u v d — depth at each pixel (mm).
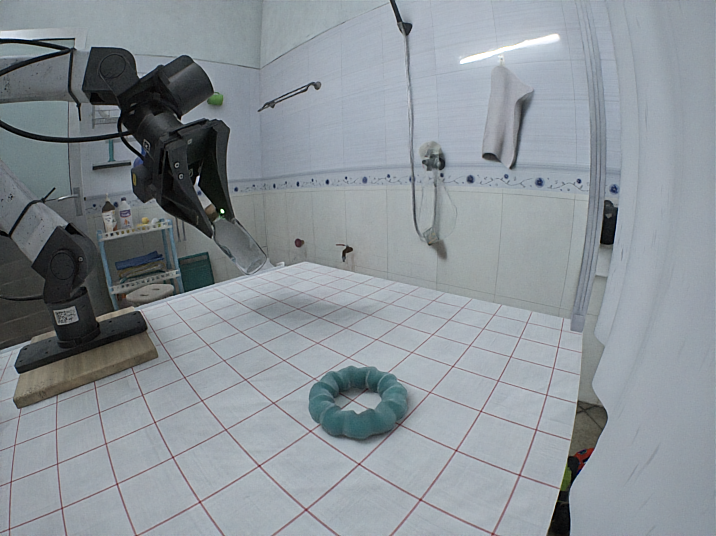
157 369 272
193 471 157
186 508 127
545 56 836
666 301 84
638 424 83
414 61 1202
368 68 1374
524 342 318
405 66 1219
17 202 188
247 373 281
